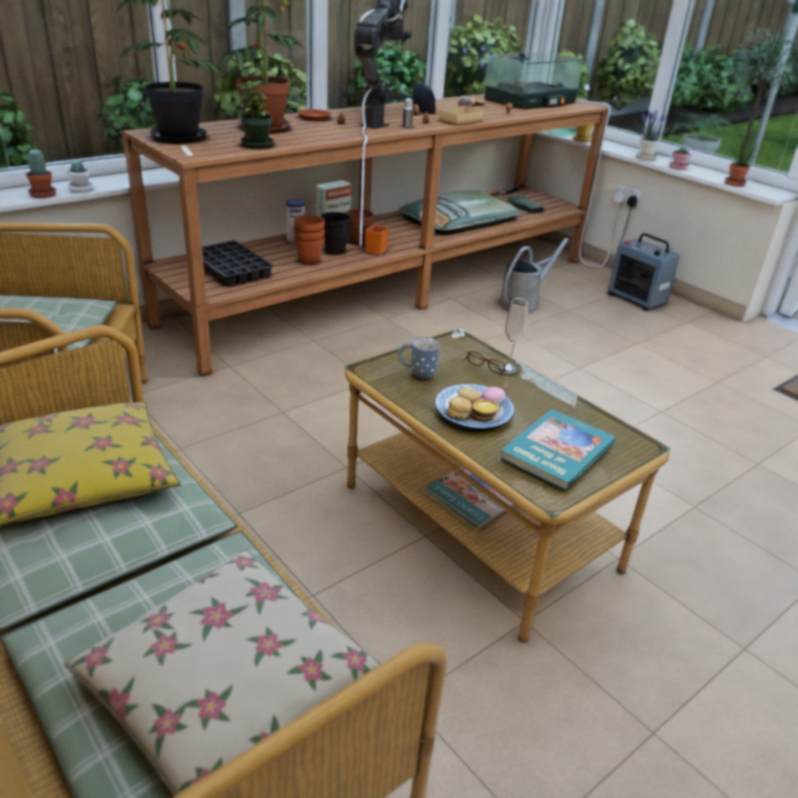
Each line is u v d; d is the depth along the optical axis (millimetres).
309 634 1298
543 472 1766
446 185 4050
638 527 2047
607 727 1722
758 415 2909
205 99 4895
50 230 2532
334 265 3154
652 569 2163
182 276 2971
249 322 3323
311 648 1275
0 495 1575
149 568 1611
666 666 1876
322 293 3624
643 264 3729
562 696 1785
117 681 1216
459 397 1963
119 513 1659
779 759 1679
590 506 1721
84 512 1650
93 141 4575
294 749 1049
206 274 3000
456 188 4107
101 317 2483
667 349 3336
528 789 1587
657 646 1928
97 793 1147
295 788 1101
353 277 3181
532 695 1783
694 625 1995
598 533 2071
